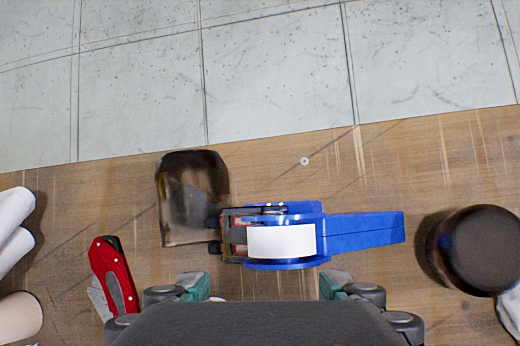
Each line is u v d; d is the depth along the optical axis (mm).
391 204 458
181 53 1500
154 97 1493
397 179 461
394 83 1324
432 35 1324
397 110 1308
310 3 1429
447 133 459
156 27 1540
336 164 478
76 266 524
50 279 529
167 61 1507
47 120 1572
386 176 464
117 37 1569
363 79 1347
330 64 1378
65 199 543
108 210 528
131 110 1504
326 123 1348
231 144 509
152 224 513
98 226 527
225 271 484
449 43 1309
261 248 292
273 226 291
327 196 474
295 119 1372
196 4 1521
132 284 502
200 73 1472
